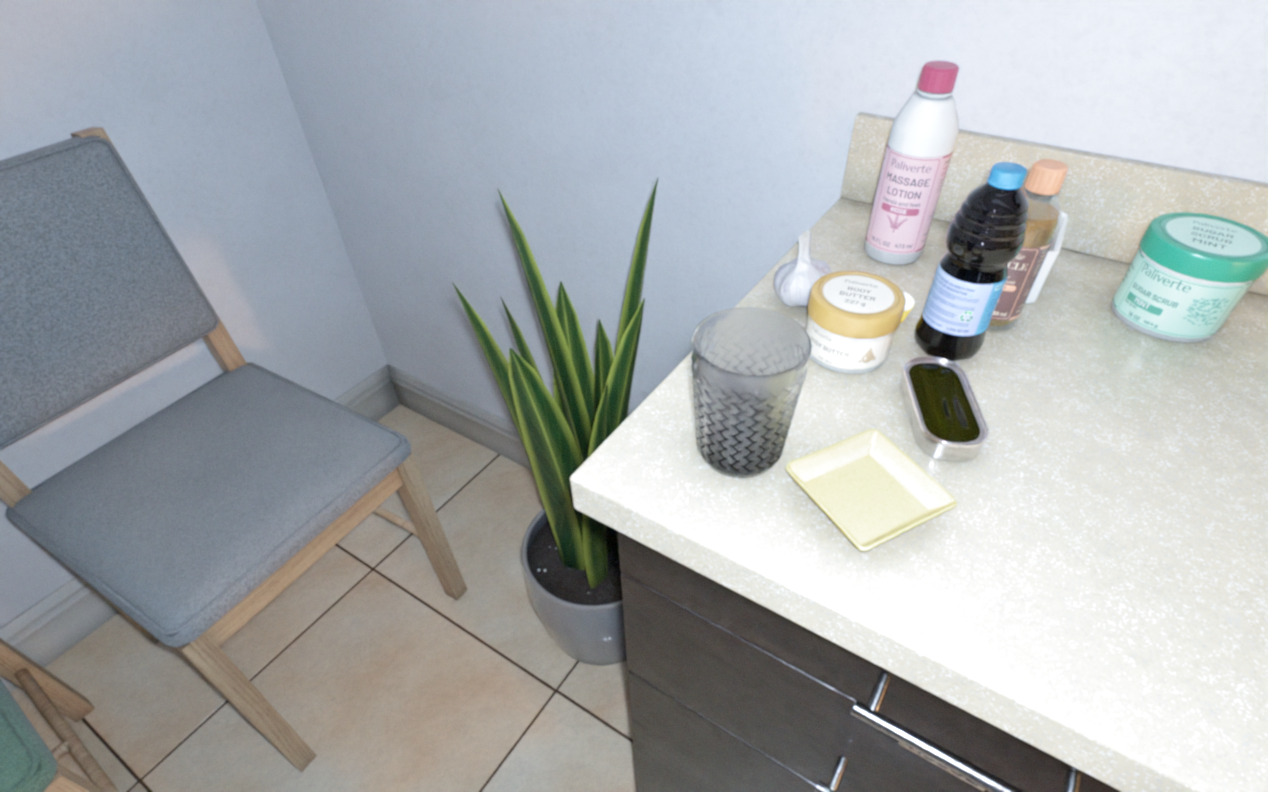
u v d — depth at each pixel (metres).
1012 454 0.508
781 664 0.571
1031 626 0.404
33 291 0.990
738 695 0.652
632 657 0.742
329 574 1.509
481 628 1.403
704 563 0.467
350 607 1.446
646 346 1.228
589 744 1.226
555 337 0.937
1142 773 0.352
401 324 1.680
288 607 1.449
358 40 1.165
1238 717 0.362
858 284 0.578
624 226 1.085
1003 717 0.387
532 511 1.631
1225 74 0.594
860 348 0.561
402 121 1.227
